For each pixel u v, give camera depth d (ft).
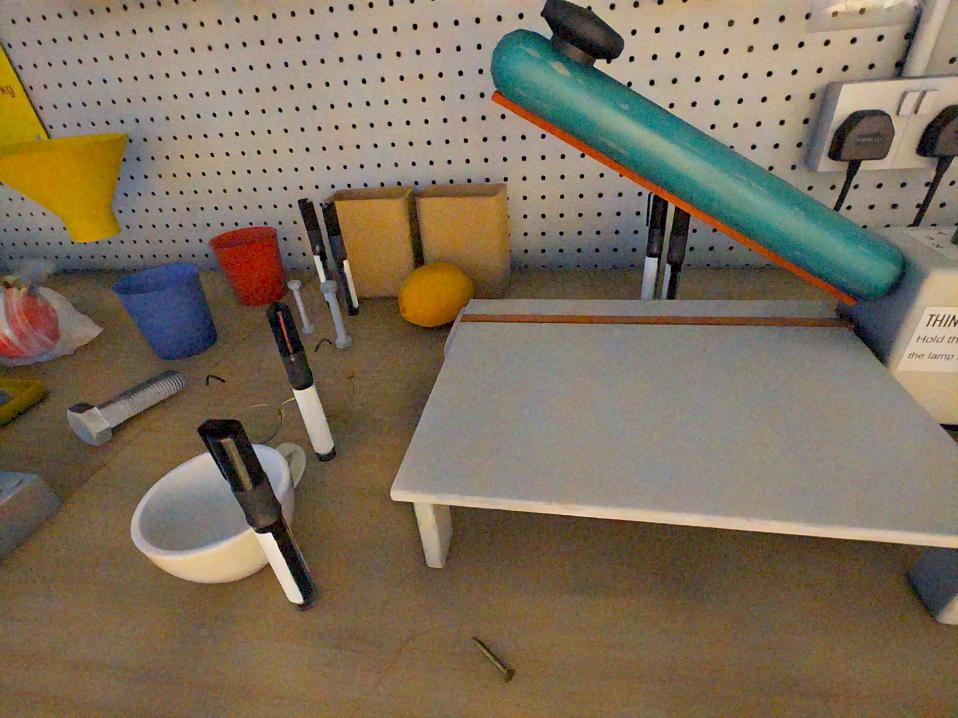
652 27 1.742
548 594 0.936
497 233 1.895
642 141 1.002
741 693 0.772
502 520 1.091
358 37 1.913
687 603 0.901
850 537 0.736
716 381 1.061
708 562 0.967
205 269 2.648
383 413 1.454
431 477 0.884
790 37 1.693
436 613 0.921
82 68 2.160
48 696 0.847
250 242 2.261
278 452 1.073
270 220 2.418
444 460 0.918
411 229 2.026
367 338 1.855
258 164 2.269
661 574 0.953
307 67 2.004
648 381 1.080
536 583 0.957
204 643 0.906
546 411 1.018
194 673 0.862
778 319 1.260
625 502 0.803
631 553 0.997
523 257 2.303
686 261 2.184
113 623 0.953
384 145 2.125
